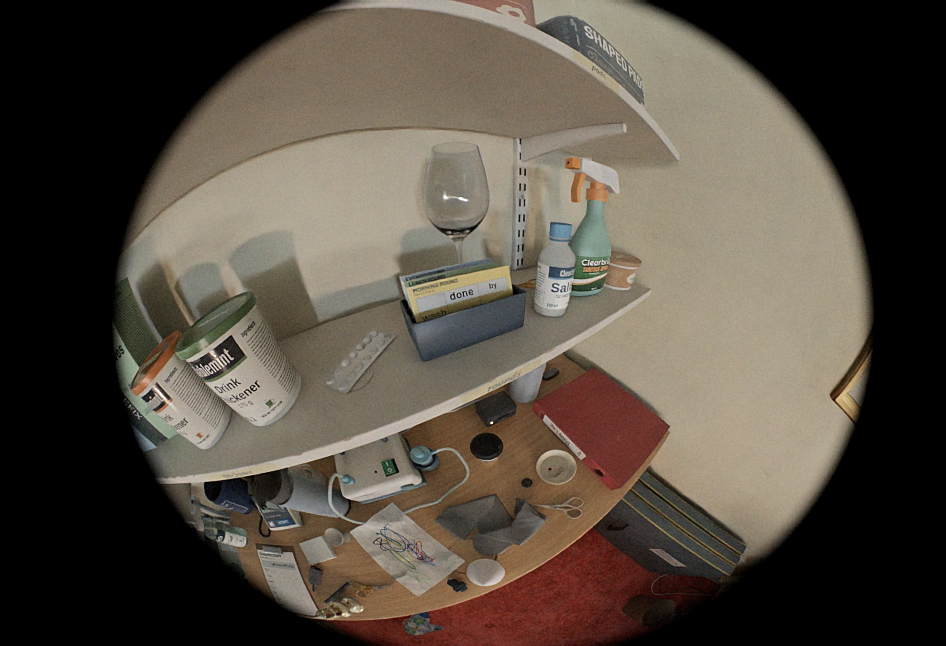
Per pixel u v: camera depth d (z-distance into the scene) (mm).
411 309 200
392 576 132
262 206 135
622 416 446
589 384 552
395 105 114
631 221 384
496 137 257
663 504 347
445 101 125
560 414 468
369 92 78
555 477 360
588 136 182
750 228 167
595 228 260
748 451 193
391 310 288
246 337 93
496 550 217
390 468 298
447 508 298
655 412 469
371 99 90
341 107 86
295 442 104
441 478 365
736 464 215
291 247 190
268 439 96
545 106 136
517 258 410
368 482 268
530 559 195
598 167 207
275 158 111
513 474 378
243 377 87
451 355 208
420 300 186
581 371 652
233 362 79
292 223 176
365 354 203
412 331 175
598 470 361
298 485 168
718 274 259
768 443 145
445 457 414
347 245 239
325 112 83
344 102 79
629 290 347
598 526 570
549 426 475
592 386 545
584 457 375
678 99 127
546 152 248
